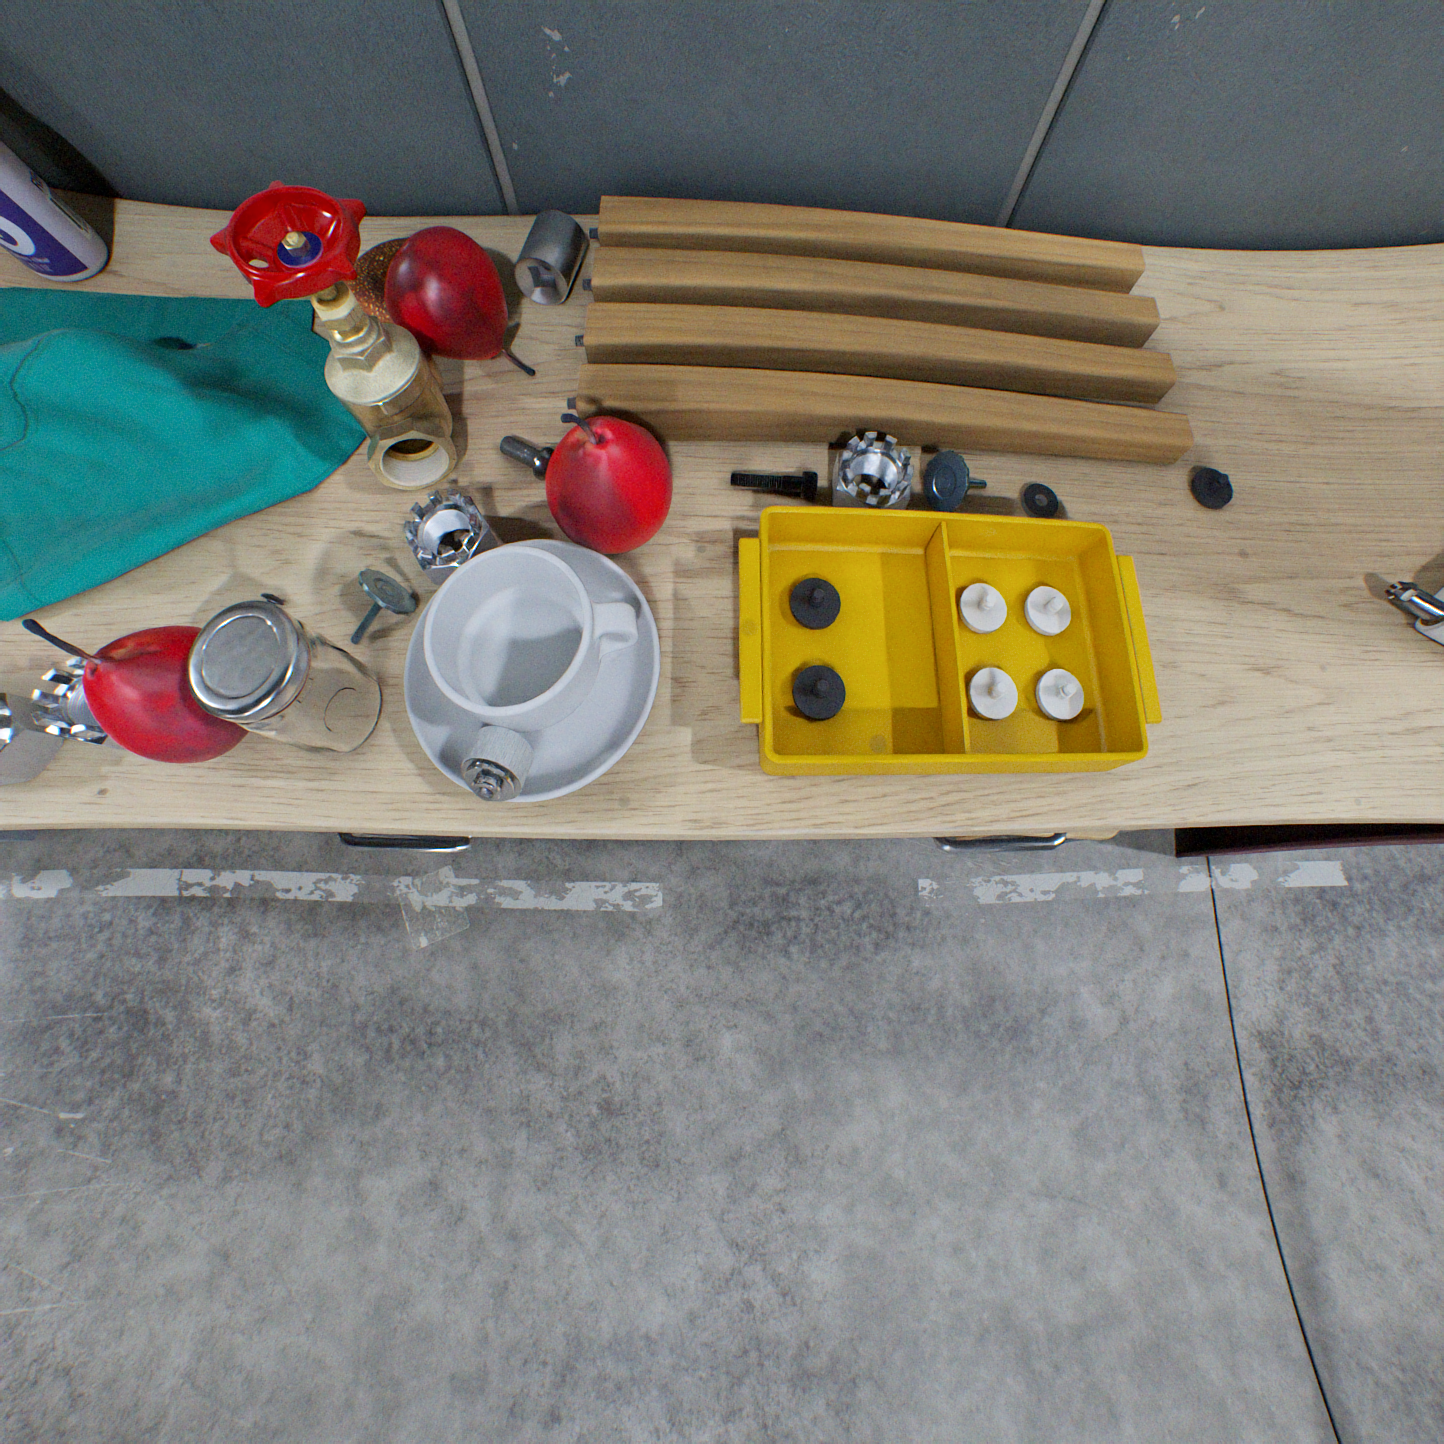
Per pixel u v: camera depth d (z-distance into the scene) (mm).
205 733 310
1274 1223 1058
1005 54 380
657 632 355
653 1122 1066
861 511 361
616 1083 1080
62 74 402
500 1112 1057
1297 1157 1085
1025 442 411
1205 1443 978
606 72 387
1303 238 493
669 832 352
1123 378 419
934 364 414
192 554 382
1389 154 444
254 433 382
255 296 259
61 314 423
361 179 444
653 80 391
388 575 383
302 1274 980
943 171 446
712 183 456
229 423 378
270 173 441
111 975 1083
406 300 351
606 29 367
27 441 394
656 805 355
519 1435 939
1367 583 413
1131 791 367
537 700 293
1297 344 467
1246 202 465
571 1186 1032
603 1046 1095
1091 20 371
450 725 349
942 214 478
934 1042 1118
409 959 1116
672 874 1178
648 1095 1077
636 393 382
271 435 385
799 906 1173
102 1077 1042
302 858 1152
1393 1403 1007
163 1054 1053
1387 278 488
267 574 381
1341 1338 1022
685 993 1125
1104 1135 1083
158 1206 998
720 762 362
